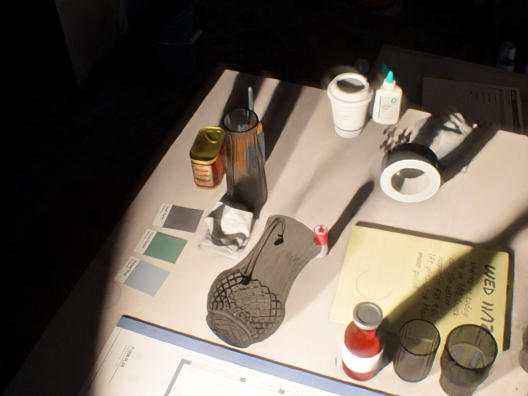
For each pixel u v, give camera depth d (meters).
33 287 2.350
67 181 2.707
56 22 2.819
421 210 1.306
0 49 3.096
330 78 3.080
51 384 1.084
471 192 1.332
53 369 1.103
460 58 3.151
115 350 1.121
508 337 1.103
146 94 3.067
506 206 1.302
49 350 1.129
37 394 1.072
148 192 1.374
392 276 1.194
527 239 1.243
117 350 1.120
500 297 1.149
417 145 1.264
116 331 1.146
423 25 3.354
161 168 1.420
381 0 3.406
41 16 2.828
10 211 2.609
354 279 1.194
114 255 1.266
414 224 1.283
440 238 1.256
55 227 1.669
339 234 1.275
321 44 3.270
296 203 1.334
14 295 2.329
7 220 2.577
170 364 1.099
